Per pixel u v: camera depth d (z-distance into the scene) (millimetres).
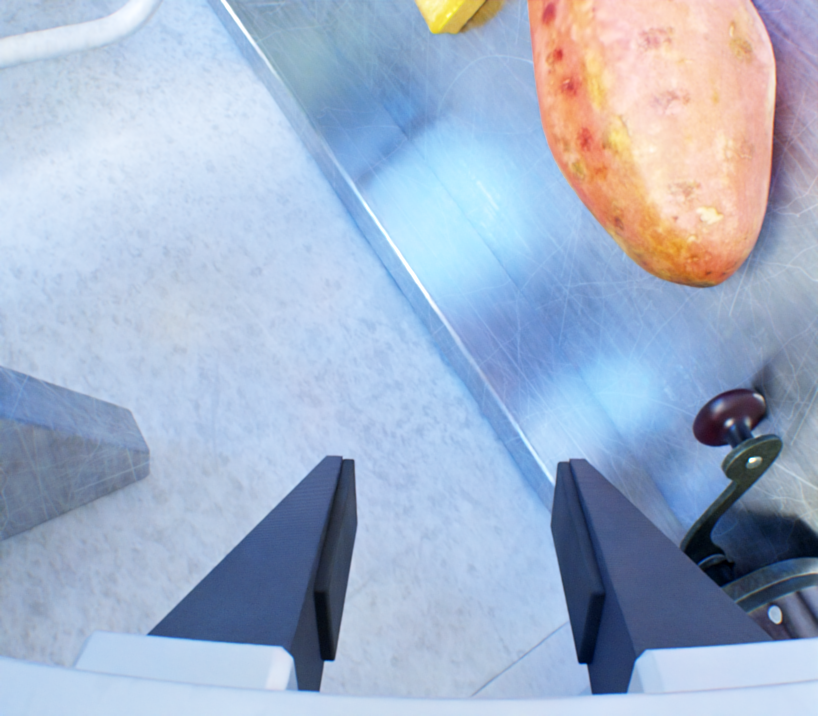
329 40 484
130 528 303
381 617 323
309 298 397
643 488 384
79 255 359
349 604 321
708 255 222
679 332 341
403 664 315
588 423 393
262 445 345
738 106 211
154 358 347
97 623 278
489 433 394
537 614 350
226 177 419
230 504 325
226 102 450
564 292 395
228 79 462
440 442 381
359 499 349
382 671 310
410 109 445
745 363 315
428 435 380
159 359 348
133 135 411
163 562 301
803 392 294
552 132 246
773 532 331
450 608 336
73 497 282
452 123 419
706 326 326
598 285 373
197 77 453
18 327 328
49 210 366
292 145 451
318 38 482
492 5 358
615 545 91
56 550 286
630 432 391
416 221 423
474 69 387
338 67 472
